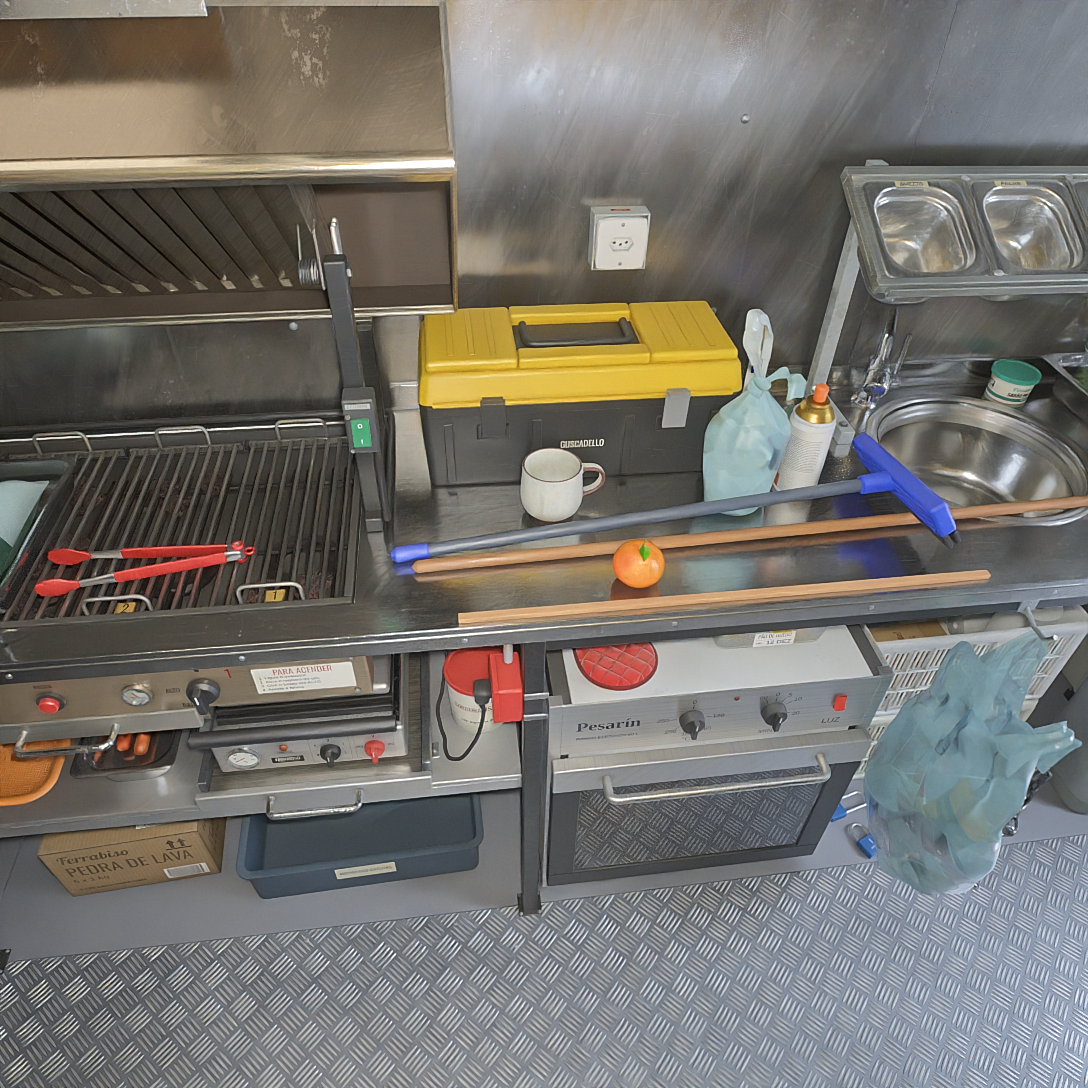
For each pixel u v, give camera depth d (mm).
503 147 1128
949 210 1169
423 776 1270
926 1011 1498
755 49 1084
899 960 1567
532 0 1013
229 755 1220
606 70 1078
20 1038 1423
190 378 1302
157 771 1283
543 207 1192
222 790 1242
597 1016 1480
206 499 1209
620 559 1037
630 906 1639
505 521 1161
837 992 1520
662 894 1658
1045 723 2008
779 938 1596
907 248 1242
